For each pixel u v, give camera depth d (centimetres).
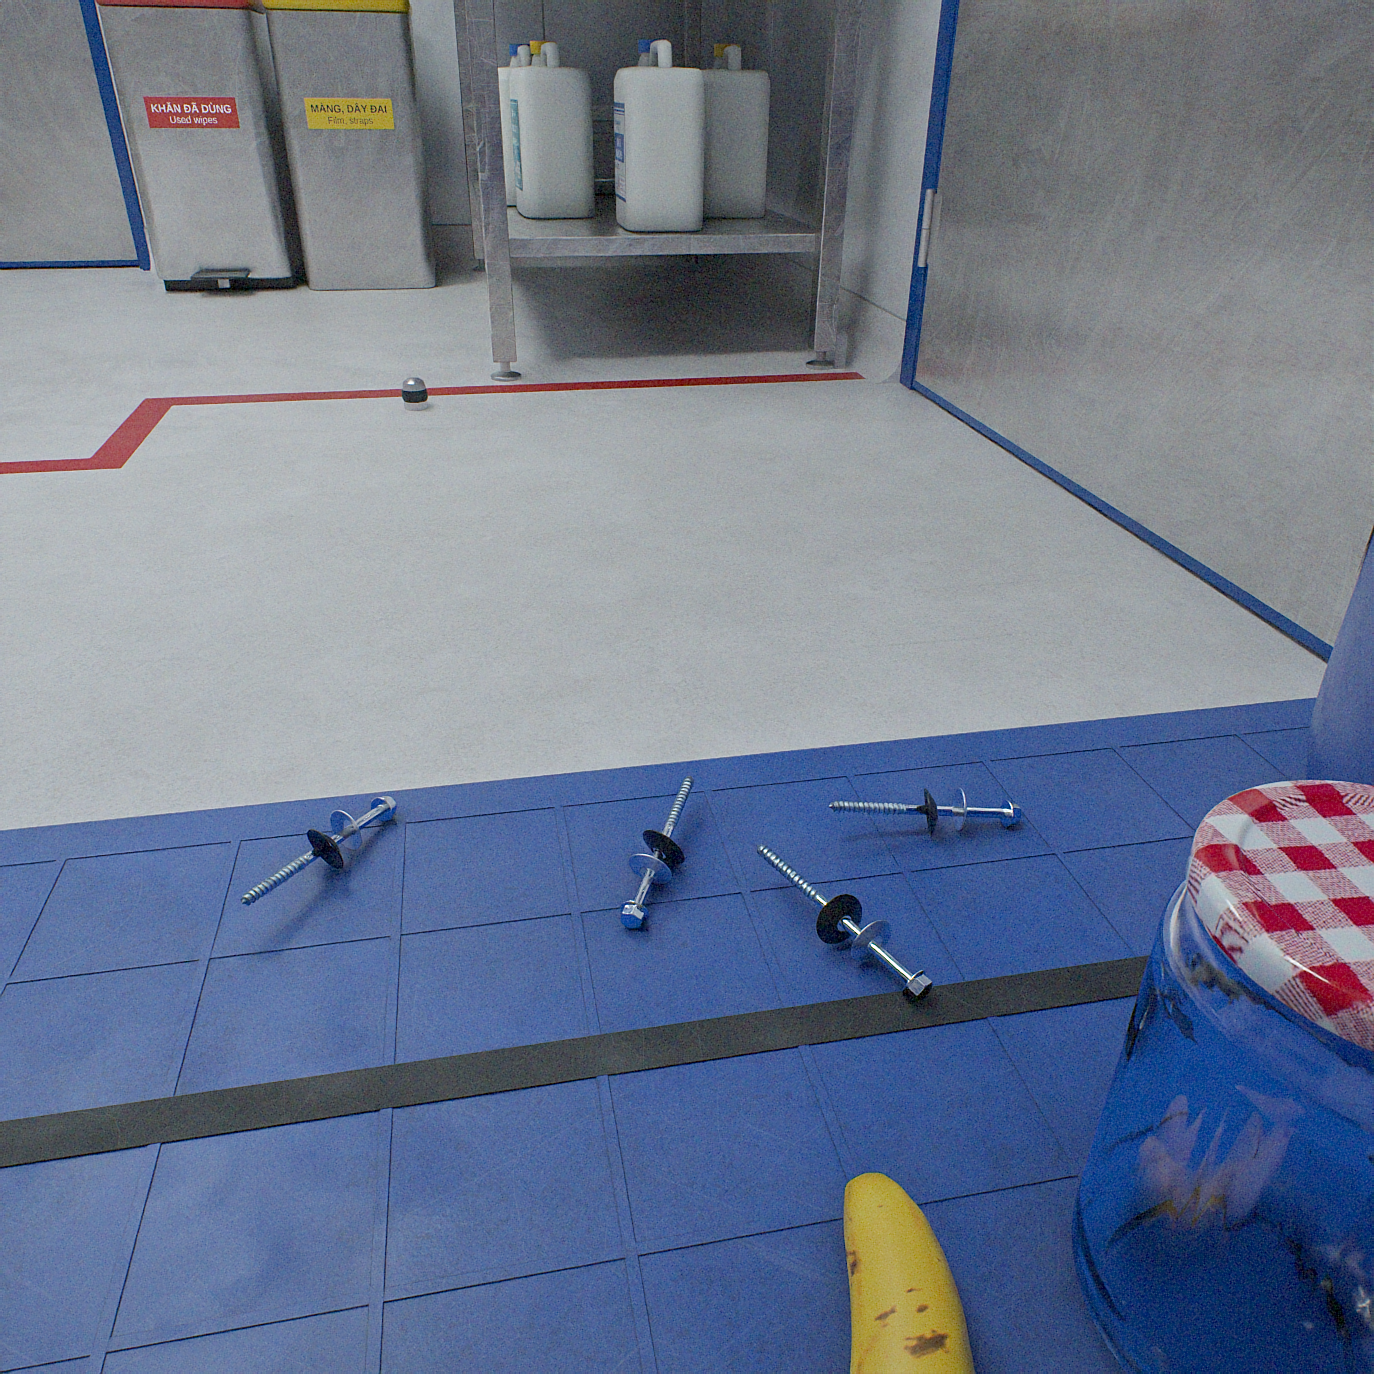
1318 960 20.3
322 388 174.3
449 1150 33.6
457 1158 33.4
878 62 179.0
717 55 198.6
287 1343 28.5
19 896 43.8
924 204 163.3
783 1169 33.2
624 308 238.3
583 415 162.0
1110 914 43.5
